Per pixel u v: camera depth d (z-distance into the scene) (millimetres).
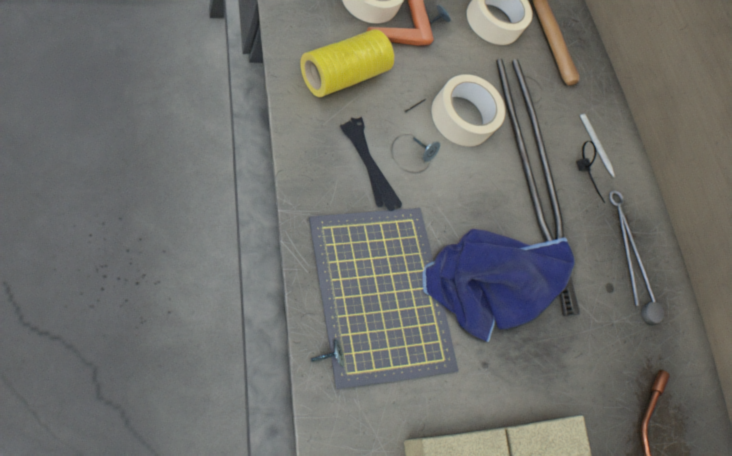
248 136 1760
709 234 855
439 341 821
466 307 828
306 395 776
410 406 771
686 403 766
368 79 1074
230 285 1684
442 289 853
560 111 1060
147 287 1666
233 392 1519
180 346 1580
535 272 857
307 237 906
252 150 1736
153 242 1741
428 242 907
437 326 833
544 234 917
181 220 1784
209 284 1682
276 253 1570
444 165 987
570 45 1149
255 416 1337
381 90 1063
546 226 920
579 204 957
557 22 1180
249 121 1788
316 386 783
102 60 2079
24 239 1716
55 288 1644
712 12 889
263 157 1726
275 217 1627
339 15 1151
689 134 922
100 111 1970
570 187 974
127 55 2097
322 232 908
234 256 1733
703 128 893
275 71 1071
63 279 1660
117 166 1867
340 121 1023
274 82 1058
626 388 783
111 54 2095
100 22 2167
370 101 1049
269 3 1155
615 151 1018
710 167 870
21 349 1542
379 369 796
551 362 807
